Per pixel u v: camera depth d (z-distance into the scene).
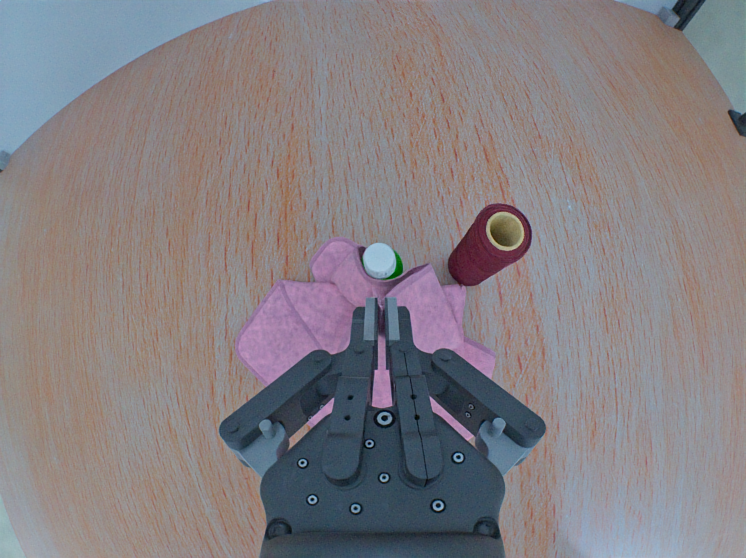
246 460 0.096
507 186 0.291
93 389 0.284
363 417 0.101
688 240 0.264
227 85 0.346
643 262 0.265
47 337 0.304
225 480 0.257
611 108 0.303
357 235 0.292
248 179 0.313
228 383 0.275
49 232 0.338
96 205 0.333
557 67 0.318
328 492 0.082
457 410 0.127
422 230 0.289
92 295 0.307
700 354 0.237
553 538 0.220
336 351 0.241
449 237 0.286
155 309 0.295
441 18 0.345
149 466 0.263
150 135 0.344
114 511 0.251
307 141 0.316
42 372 0.295
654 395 0.238
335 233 0.294
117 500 0.254
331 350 0.267
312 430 0.103
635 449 0.229
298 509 0.076
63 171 0.360
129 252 0.312
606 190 0.283
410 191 0.297
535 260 0.276
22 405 0.288
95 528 0.245
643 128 0.295
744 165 0.272
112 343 0.292
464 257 0.218
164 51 0.387
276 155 0.316
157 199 0.321
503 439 0.101
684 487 0.205
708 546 0.166
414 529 0.071
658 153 0.287
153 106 0.356
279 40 0.357
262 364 0.275
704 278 0.253
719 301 0.245
